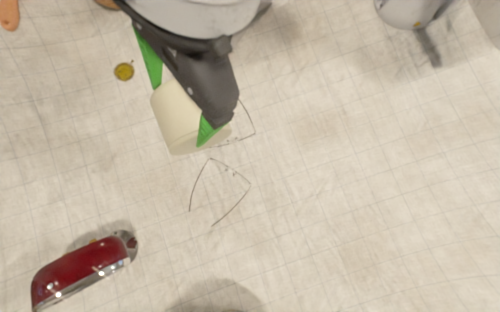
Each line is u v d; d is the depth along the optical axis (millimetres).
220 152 721
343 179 708
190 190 707
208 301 669
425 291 671
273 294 670
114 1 161
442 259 681
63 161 720
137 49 763
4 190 711
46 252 690
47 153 723
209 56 208
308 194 703
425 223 692
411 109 733
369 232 689
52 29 770
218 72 212
